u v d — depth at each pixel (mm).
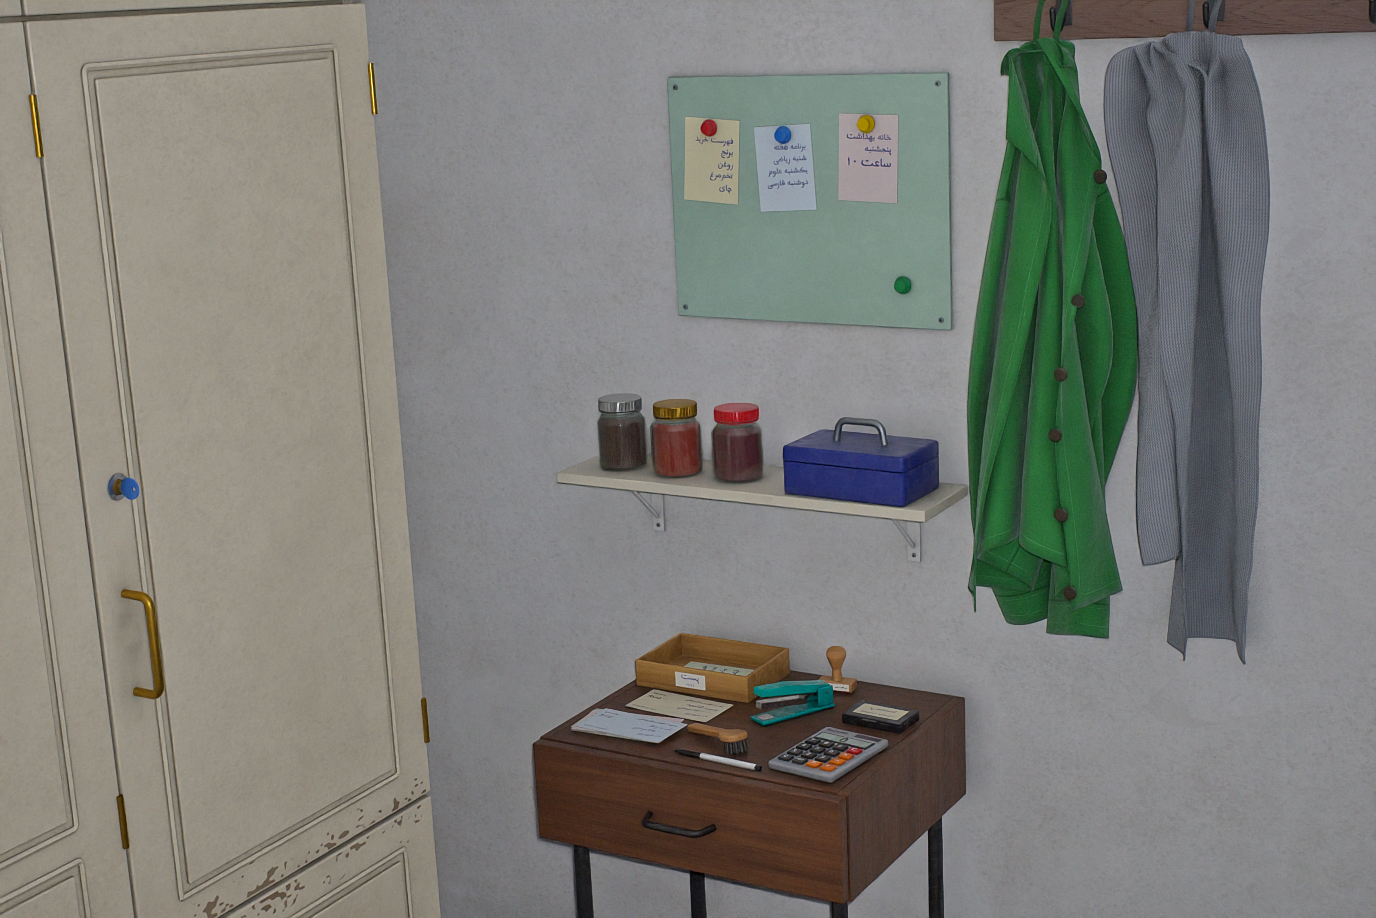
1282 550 2542
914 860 2942
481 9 2987
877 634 2884
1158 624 2654
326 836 2388
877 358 2779
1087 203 2469
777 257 2814
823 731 2672
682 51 2825
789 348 2848
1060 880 2822
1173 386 2434
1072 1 2497
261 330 2210
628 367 3001
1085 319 2510
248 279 2185
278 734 2292
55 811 2009
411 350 3214
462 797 3386
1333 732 2563
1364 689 2529
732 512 2965
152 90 2039
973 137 2628
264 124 2186
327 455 2324
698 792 2591
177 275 2092
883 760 2598
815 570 2913
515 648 3247
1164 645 2656
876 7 2656
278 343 2235
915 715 2719
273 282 2220
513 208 3043
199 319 2125
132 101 2017
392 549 2451
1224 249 2391
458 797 3391
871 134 2693
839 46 2698
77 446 2003
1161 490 2472
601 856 3256
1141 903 2764
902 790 2643
